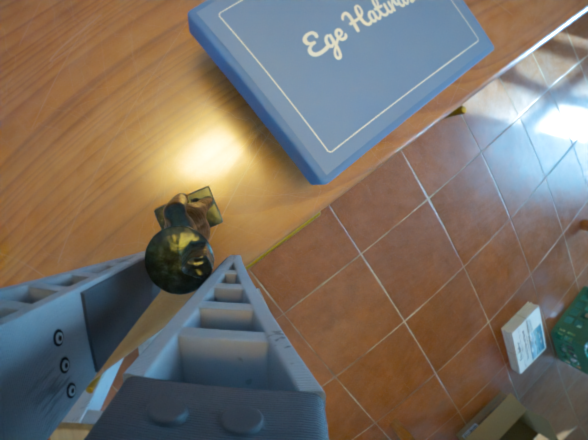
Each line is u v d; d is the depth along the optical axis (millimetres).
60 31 214
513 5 301
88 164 232
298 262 1162
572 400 1650
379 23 193
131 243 246
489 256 1341
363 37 192
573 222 1474
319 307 1194
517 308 1420
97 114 230
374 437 1314
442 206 1262
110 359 249
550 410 1609
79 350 66
